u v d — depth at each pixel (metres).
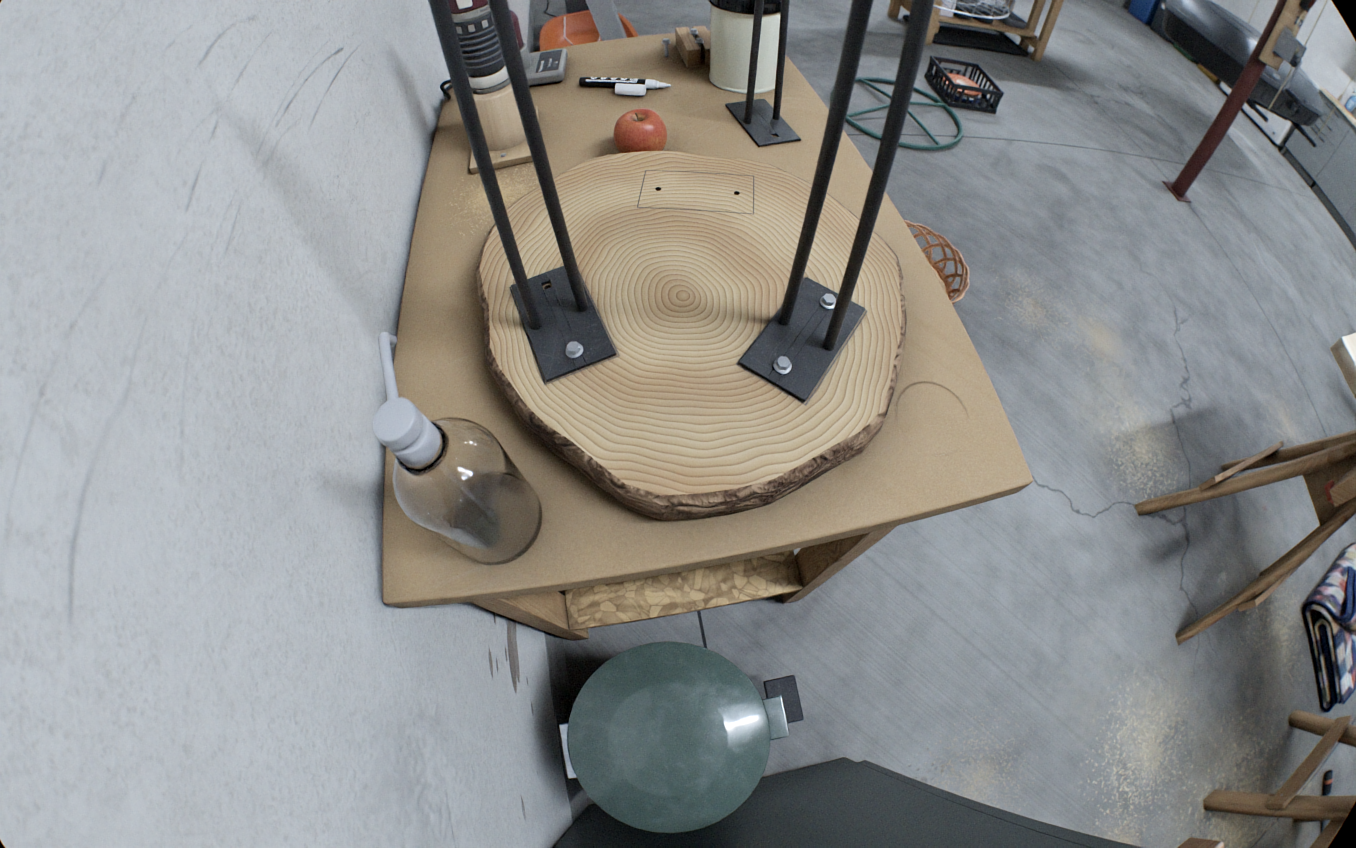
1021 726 0.936
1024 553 1.123
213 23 0.213
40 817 0.064
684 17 2.458
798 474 0.381
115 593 0.150
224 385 0.258
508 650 0.720
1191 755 0.805
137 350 0.186
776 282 0.458
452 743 0.463
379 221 0.514
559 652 1.033
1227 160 2.096
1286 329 1.432
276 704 0.242
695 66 0.721
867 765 0.829
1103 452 1.228
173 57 0.184
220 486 0.243
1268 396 1.278
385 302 0.518
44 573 0.112
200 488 0.225
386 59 0.527
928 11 0.178
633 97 0.685
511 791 0.573
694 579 0.934
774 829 0.596
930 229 1.470
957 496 0.406
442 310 0.514
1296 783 0.494
